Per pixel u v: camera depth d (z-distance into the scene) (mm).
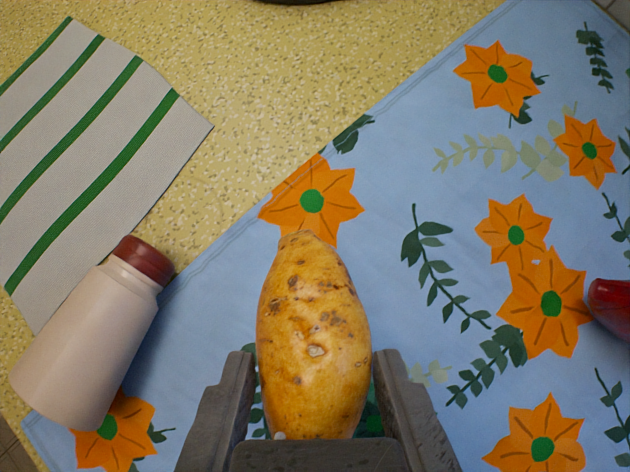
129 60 273
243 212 250
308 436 136
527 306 237
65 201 250
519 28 283
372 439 65
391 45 278
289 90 269
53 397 165
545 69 275
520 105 267
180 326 234
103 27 283
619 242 246
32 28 285
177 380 227
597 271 242
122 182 253
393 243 245
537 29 283
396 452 62
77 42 279
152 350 230
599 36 284
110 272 199
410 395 126
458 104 267
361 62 274
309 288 156
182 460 97
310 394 136
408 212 249
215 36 279
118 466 214
